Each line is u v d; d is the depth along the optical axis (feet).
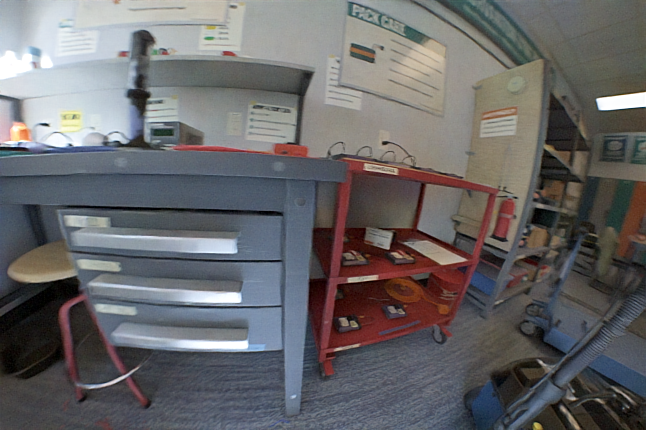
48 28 1.151
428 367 2.307
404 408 1.734
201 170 0.691
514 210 2.739
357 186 3.340
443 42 2.888
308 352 2.596
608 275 4.675
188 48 2.032
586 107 5.324
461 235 4.204
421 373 2.217
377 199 3.516
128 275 0.825
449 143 3.612
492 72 3.417
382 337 2.221
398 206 3.685
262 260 1.038
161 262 0.865
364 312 2.809
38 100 1.434
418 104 3.166
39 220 1.806
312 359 2.474
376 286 3.581
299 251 1.043
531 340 2.465
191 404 1.518
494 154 3.196
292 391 1.437
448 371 2.192
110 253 0.767
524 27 3.285
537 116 2.240
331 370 2.009
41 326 1.521
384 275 1.881
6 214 1.336
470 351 2.501
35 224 1.733
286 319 1.158
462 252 2.666
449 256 2.546
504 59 3.406
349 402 1.846
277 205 0.975
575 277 4.781
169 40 1.908
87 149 0.640
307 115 2.794
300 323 1.196
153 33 1.797
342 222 1.598
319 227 3.316
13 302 1.328
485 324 3.103
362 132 3.087
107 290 0.712
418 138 3.386
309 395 1.915
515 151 2.741
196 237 0.796
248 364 2.239
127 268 0.815
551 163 3.282
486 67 3.335
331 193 3.255
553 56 3.856
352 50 2.614
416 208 3.742
